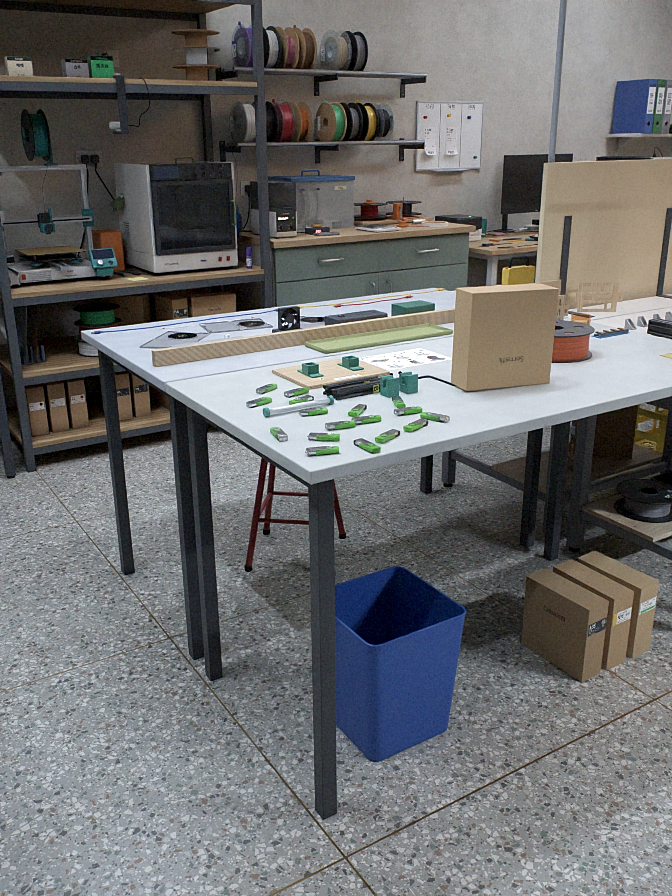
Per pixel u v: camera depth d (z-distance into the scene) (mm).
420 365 2034
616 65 5389
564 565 2271
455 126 4860
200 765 1861
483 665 2202
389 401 1760
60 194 3839
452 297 2888
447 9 4621
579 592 2136
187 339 2313
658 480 2838
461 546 2842
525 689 2105
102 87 3231
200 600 2095
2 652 2280
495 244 4580
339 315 2349
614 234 2782
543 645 2217
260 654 2259
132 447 3789
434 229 4252
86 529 2996
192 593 2171
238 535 2938
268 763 1865
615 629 2142
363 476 3438
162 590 2585
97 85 3219
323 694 1606
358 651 1778
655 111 5304
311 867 1598
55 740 1944
